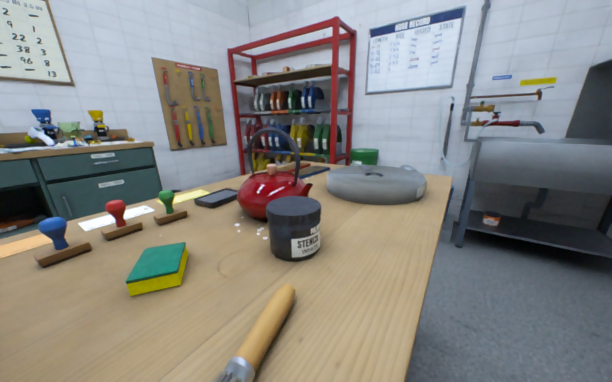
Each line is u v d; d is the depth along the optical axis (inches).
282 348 8.42
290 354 8.20
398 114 90.59
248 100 127.53
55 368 7.88
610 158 49.30
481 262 63.92
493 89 72.78
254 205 17.63
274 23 110.90
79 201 61.06
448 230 74.14
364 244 15.27
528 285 54.93
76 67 70.77
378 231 16.98
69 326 9.51
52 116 68.34
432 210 20.61
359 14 88.73
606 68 58.16
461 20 72.33
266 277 12.25
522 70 68.03
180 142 99.88
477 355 39.08
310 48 103.93
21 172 52.09
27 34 61.82
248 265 13.29
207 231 17.51
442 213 19.93
